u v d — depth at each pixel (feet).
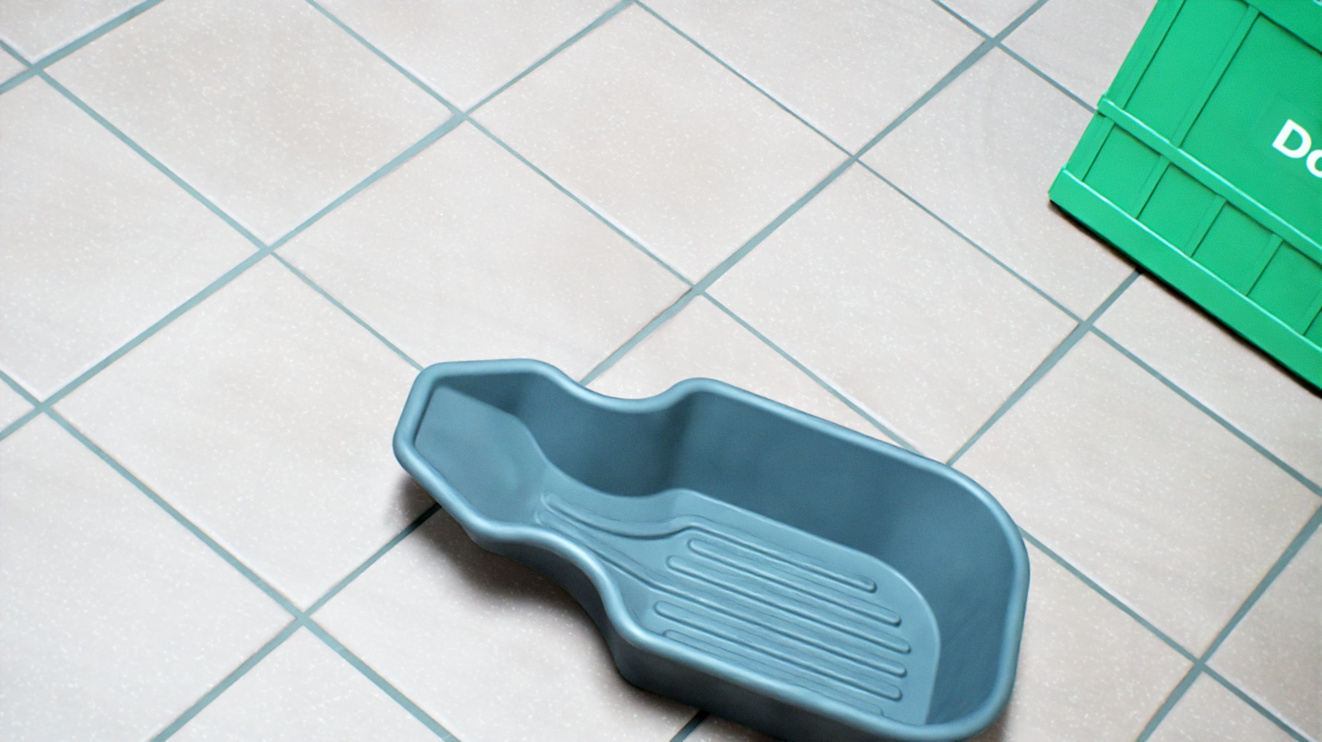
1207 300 6.726
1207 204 6.608
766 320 6.360
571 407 5.706
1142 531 6.255
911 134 6.929
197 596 5.421
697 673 5.437
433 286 6.134
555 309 6.192
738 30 7.001
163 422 5.676
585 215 6.414
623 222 6.433
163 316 5.867
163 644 5.327
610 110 6.673
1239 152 6.490
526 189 6.416
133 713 5.208
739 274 6.434
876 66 7.061
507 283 6.203
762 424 5.833
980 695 5.531
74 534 5.437
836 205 6.681
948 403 6.346
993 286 6.647
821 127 6.847
